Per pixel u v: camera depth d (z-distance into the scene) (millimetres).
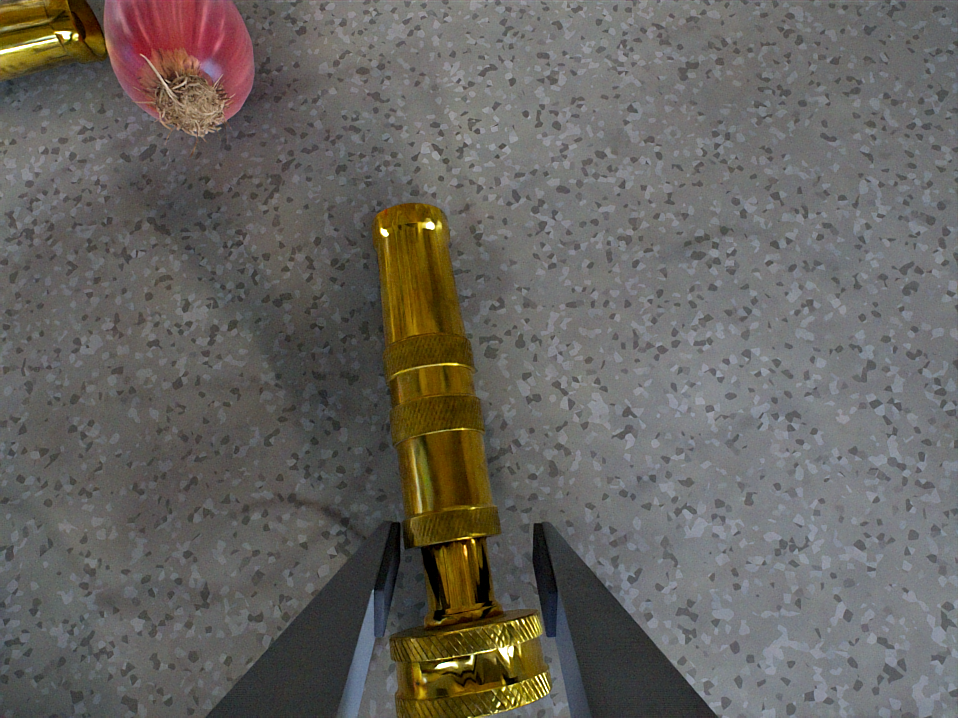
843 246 186
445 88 207
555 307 188
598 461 177
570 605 125
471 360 168
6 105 216
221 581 176
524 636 140
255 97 211
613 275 189
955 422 173
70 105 215
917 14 202
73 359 194
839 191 190
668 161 196
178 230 202
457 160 201
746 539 170
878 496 170
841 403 176
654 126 199
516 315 188
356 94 209
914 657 161
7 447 189
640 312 186
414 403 157
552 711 164
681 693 100
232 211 202
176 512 181
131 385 191
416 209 174
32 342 196
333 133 206
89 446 188
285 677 102
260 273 196
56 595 178
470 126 203
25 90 217
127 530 181
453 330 166
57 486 185
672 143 197
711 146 196
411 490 154
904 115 194
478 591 148
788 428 176
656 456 176
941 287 182
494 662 135
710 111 199
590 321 186
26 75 211
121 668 173
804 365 179
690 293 186
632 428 178
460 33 211
